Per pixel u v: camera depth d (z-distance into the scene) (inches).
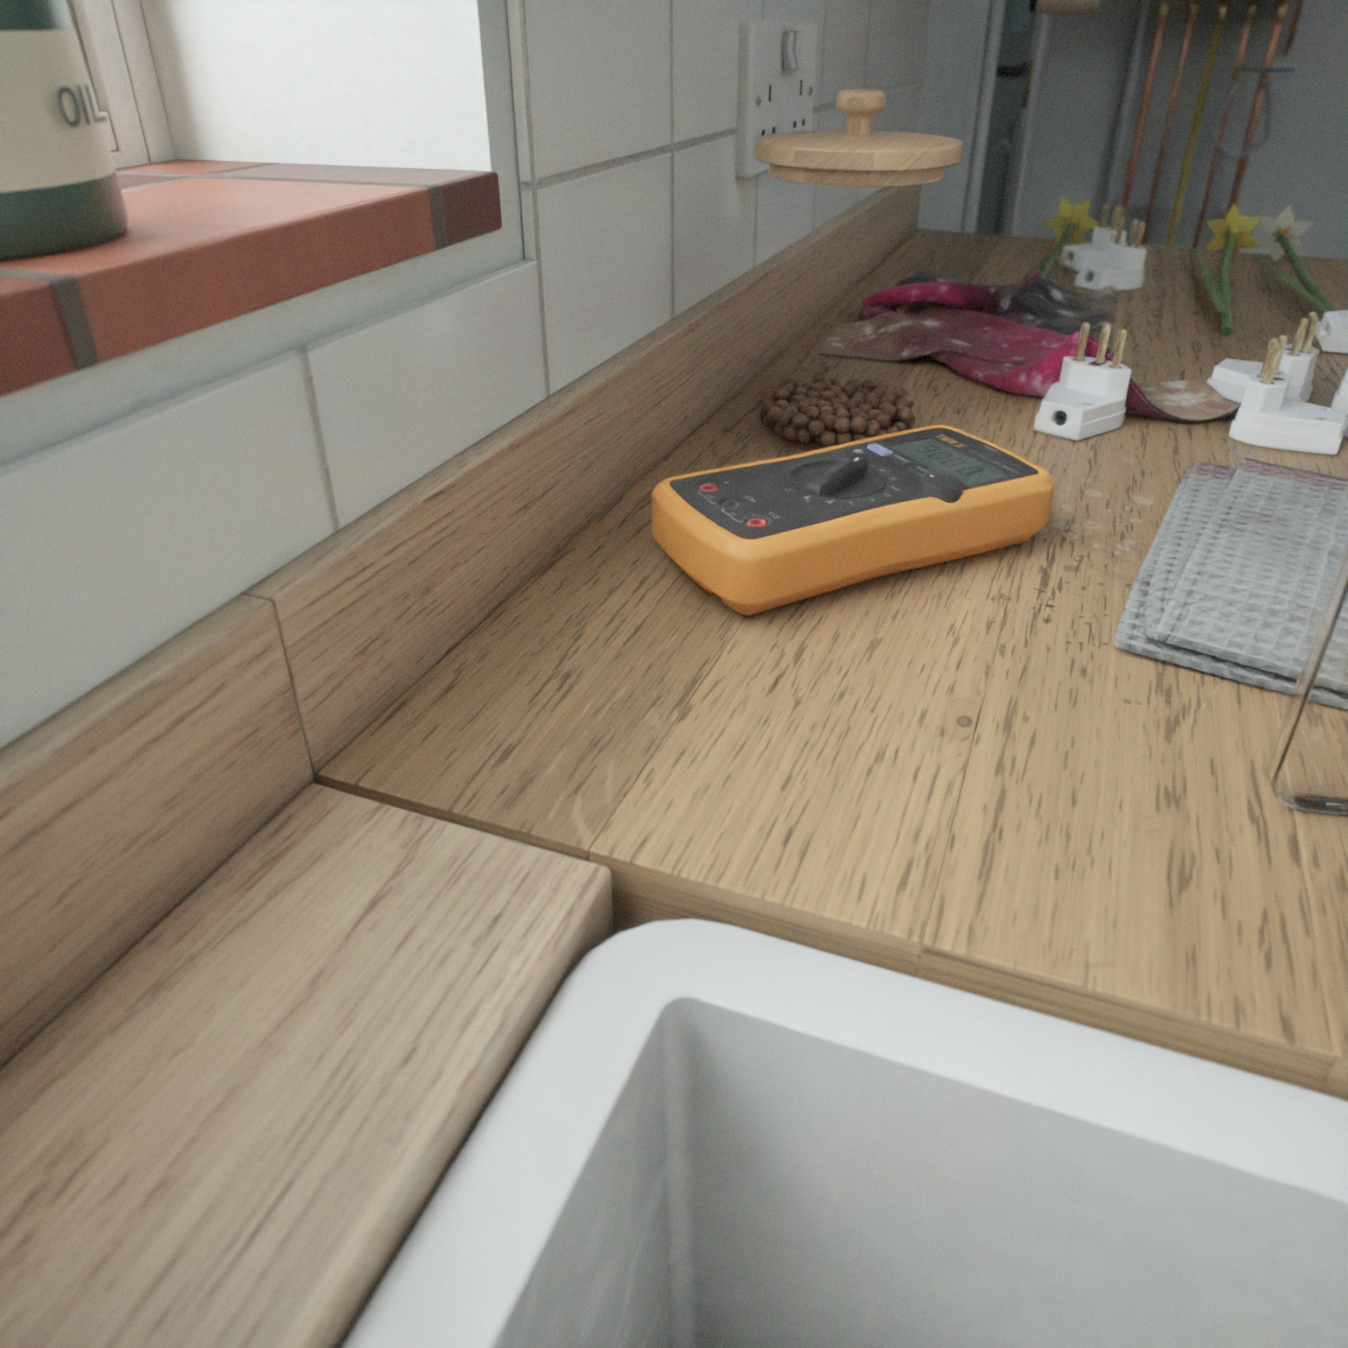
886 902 11.38
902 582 17.76
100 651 10.41
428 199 14.24
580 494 19.26
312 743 13.22
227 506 11.66
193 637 11.31
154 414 10.51
